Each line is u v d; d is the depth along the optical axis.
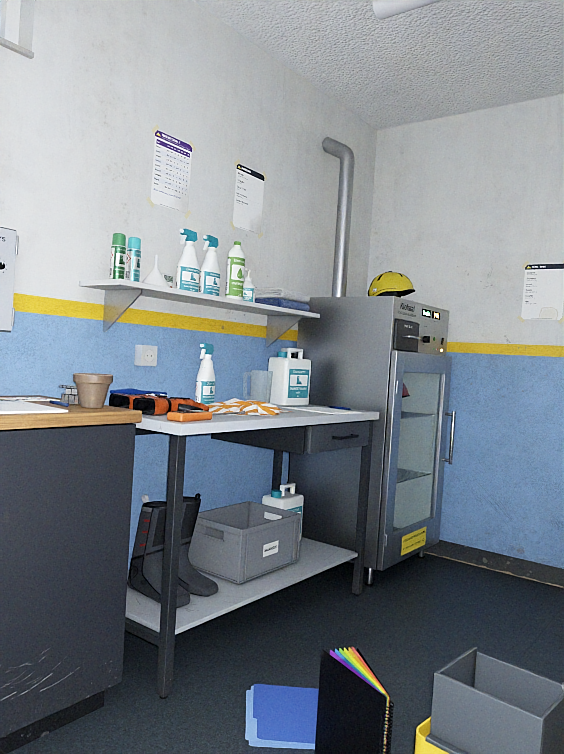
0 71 1.958
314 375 3.226
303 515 3.253
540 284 3.278
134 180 2.409
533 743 1.110
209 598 2.236
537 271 3.288
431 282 3.655
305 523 3.244
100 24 2.239
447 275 3.595
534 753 1.108
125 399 2.250
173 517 1.902
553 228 3.243
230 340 2.919
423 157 3.700
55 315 2.174
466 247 3.529
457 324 3.554
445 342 3.497
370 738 1.504
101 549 1.740
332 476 3.148
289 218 3.224
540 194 3.286
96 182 2.272
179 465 1.906
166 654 1.914
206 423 1.959
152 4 2.421
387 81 3.216
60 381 2.207
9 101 1.988
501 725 1.151
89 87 2.221
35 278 2.103
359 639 2.440
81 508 1.678
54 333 2.175
